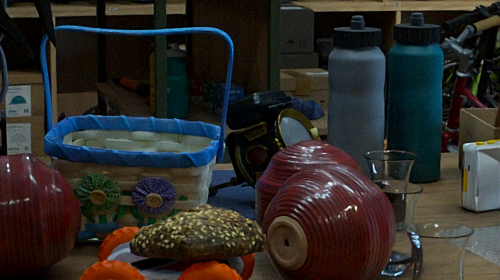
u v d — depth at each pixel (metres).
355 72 1.689
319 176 1.236
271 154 1.586
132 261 1.231
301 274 1.225
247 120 1.593
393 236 1.269
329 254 1.210
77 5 5.832
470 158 1.619
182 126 1.518
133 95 4.361
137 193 1.392
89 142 1.513
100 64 4.649
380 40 1.708
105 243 1.248
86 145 1.512
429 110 1.774
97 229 1.417
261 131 1.595
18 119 5.749
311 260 1.214
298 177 1.250
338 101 1.705
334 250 1.210
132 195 1.392
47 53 5.853
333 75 1.704
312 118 3.911
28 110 5.758
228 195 1.693
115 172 1.381
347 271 1.225
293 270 1.227
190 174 1.392
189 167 1.390
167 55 3.864
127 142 1.519
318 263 1.213
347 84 1.695
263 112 1.586
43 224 1.251
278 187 1.336
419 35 1.753
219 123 3.838
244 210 1.613
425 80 1.763
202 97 4.134
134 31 1.415
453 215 1.614
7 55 6.036
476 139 1.807
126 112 4.080
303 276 1.226
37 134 5.792
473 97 4.315
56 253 1.280
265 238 1.201
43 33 5.982
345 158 1.361
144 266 1.187
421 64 1.756
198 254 1.128
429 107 1.773
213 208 1.186
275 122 1.591
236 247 1.152
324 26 6.546
